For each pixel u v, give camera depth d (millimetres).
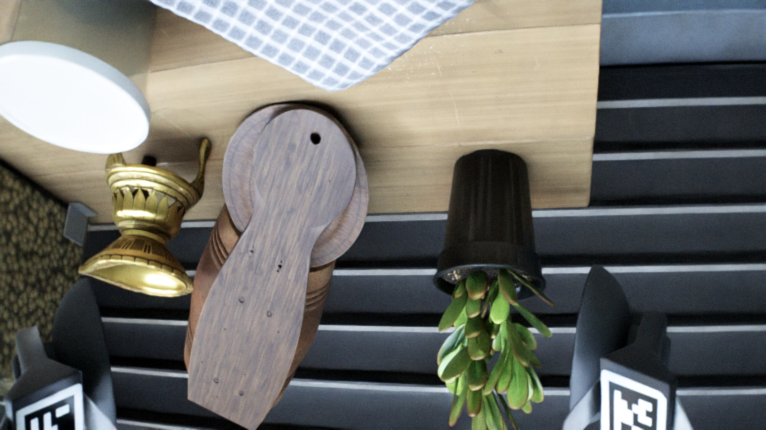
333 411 882
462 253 589
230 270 627
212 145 661
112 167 596
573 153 614
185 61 528
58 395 143
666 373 145
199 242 1017
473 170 619
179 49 513
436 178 690
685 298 795
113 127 438
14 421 134
